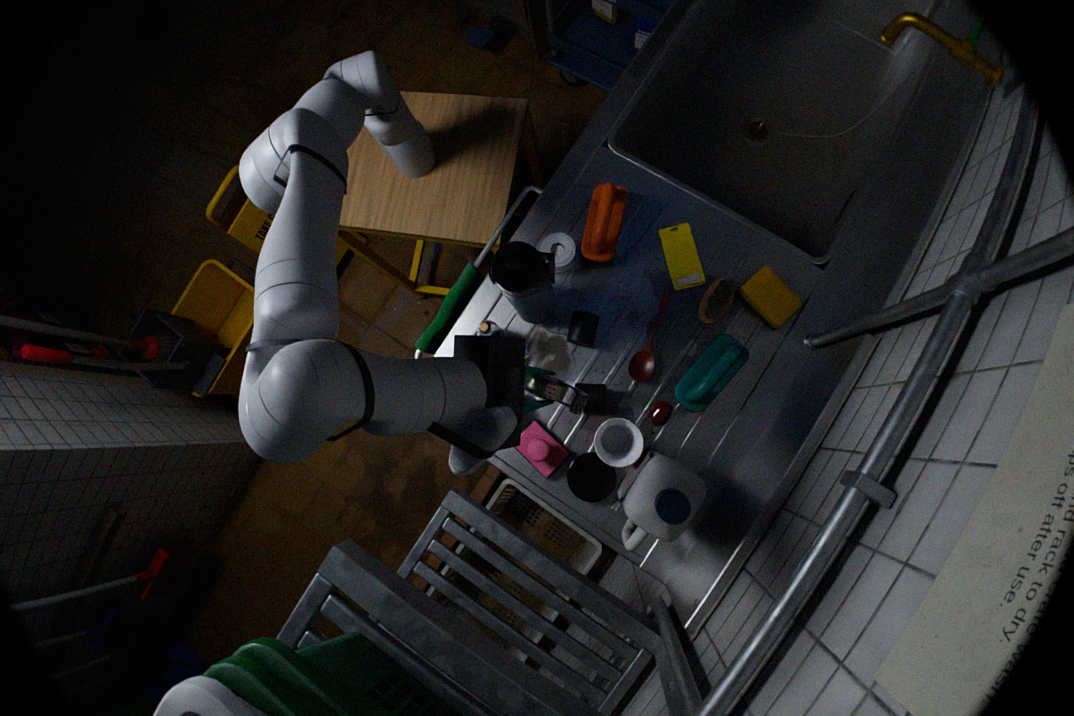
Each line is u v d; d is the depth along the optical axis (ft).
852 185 3.260
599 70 5.764
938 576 1.088
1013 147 1.558
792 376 2.898
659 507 2.105
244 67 7.078
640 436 2.647
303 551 6.063
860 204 2.956
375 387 1.249
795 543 1.908
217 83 7.118
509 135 3.636
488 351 1.647
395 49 6.726
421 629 1.347
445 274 6.225
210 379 5.162
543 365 3.107
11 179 7.701
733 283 2.906
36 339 5.852
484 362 1.657
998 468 1.091
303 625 1.392
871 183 2.960
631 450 2.802
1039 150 1.557
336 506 6.071
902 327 2.090
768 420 2.889
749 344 2.956
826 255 2.951
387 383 1.298
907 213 2.578
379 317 6.278
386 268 5.013
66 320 6.265
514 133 3.633
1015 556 0.888
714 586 2.223
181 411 5.358
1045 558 0.794
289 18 7.077
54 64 7.948
